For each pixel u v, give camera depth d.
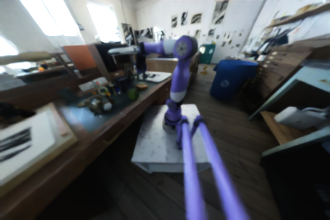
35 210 0.200
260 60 1.346
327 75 0.490
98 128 0.329
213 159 0.110
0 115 0.308
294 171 0.591
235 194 0.075
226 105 1.505
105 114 0.401
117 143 1.011
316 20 1.050
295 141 0.559
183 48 0.200
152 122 0.549
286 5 1.689
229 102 1.577
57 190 0.237
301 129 0.742
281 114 0.817
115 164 0.813
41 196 0.205
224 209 0.525
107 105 0.386
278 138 0.696
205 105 1.544
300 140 0.533
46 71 1.285
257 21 2.938
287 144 0.602
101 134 0.307
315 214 0.421
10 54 0.402
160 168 0.606
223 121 1.197
